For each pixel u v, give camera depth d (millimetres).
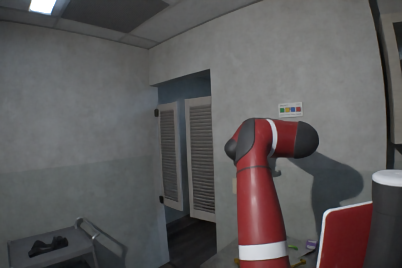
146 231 2013
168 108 2028
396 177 241
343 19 942
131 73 1946
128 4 1237
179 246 2560
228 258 1025
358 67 920
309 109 1114
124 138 1883
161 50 1960
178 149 1959
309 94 1110
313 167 1107
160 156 2139
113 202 1763
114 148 1802
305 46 1103
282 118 1225
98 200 1655
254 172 442
